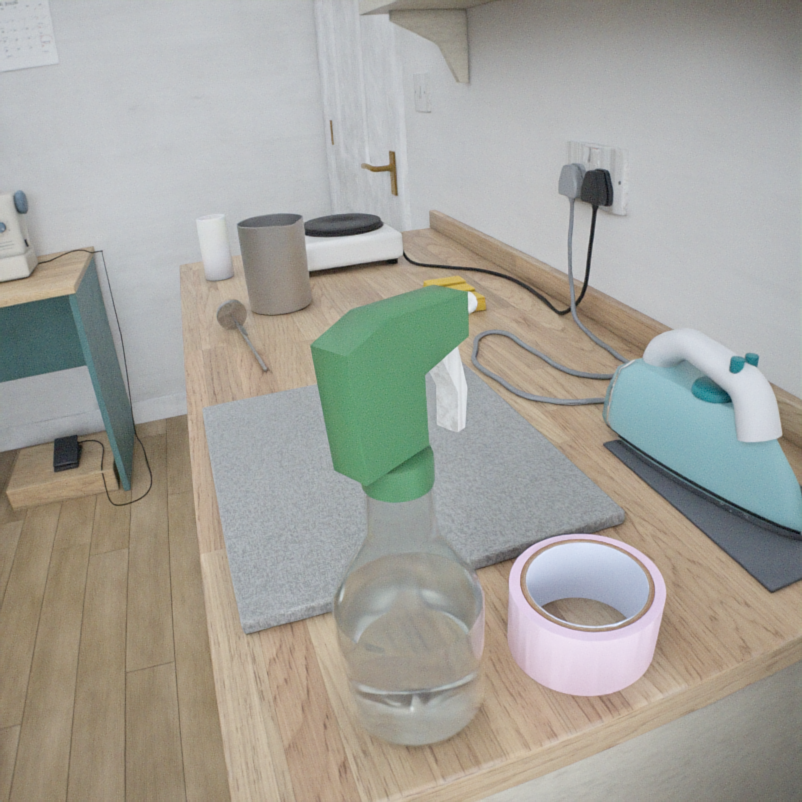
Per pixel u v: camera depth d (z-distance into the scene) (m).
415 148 1.549
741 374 0.511
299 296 1.032
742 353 0.694
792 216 0.588
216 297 1.134
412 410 0.299
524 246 1.134
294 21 2.221
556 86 0.925
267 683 0.409
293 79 2.310
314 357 0.272
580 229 0.955
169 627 1.642
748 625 0.425
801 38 0.526
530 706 0.384
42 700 1.425
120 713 1.398
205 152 2.318
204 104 2.245
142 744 1.325
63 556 1.906
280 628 0.452
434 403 0.712
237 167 2.380
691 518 0.527
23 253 1.961
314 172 2.483
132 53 2.090
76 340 2.410
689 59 0.664
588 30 0.819
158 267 2.436
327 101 2.297
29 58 1.980
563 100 0.917
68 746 1.315
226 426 0.691
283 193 2.478
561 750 0.366
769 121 0.586
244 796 0.337
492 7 1.045
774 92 0.571
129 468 2.287
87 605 1.716
